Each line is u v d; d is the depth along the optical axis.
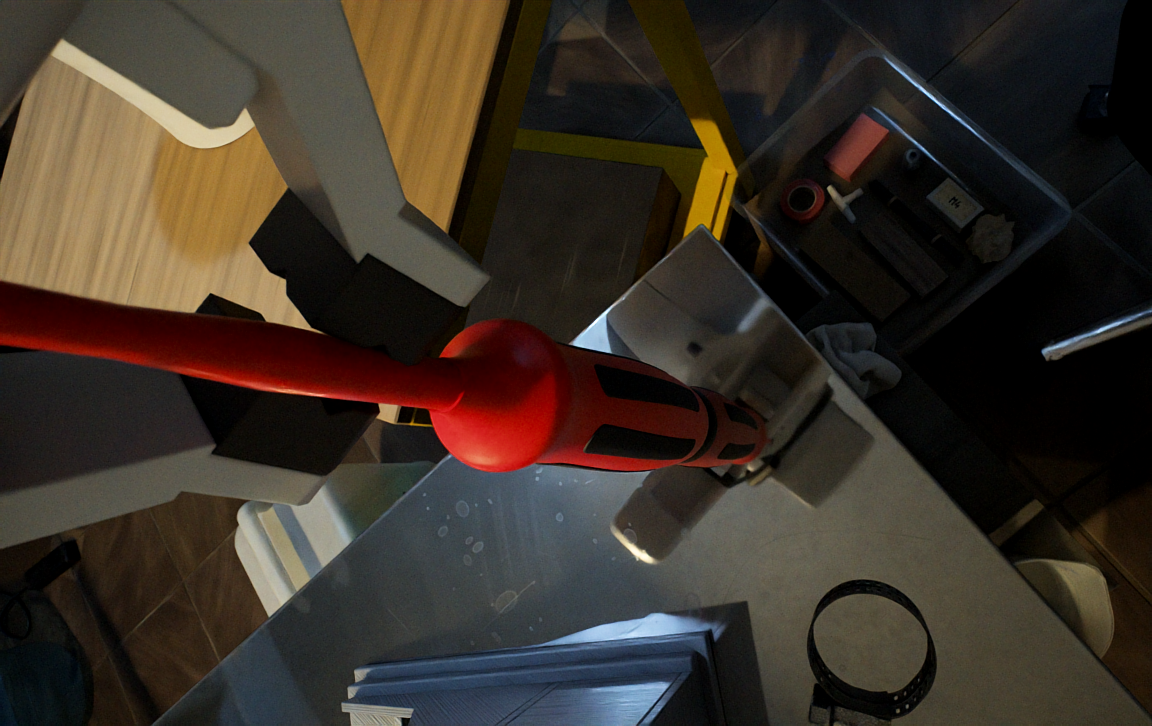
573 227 0.952
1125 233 0.929
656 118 1.200
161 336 0.051
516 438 0.097
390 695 0.209
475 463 0.101
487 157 0.437
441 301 0.075
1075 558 0.659
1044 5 0.993
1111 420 0.914
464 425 0.095
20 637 1.660
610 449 0.125
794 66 1.118
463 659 0.211
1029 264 0.967
